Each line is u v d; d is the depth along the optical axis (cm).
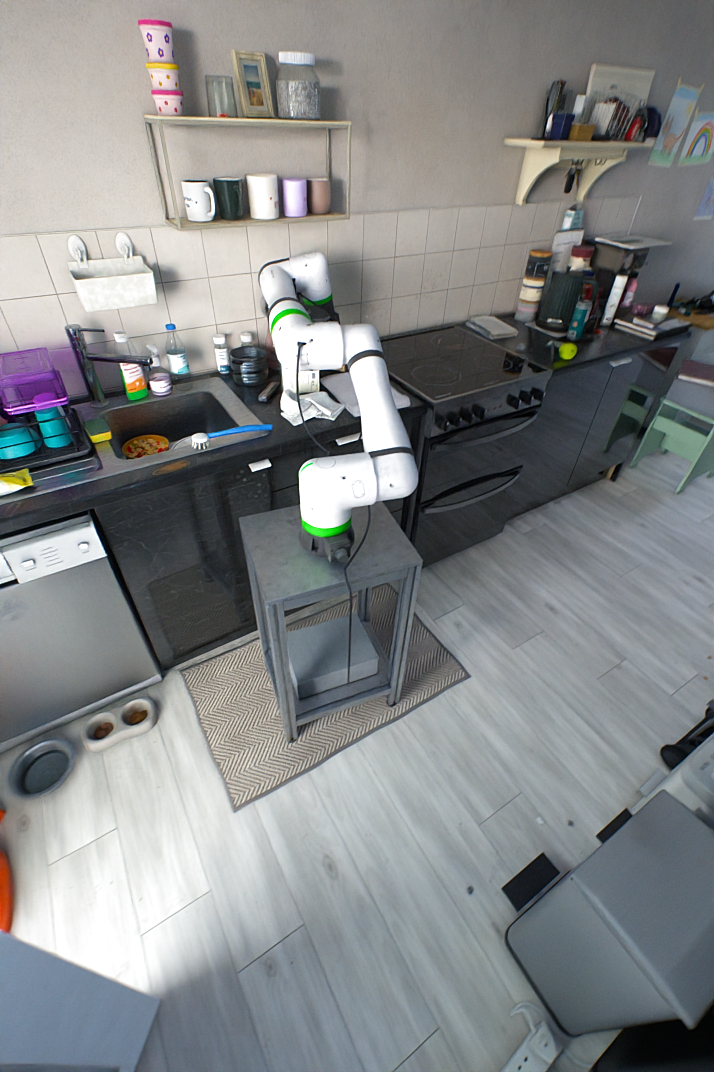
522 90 183.2
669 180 252.8
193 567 156.8
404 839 146.5
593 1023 101.8
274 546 130.9
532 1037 112.1
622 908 85.3
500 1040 115.2
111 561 142.7
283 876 138.5
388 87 158.8
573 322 213.4
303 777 159.2
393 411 126.0
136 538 139.1
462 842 146.3
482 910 134.0
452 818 151.3
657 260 286.3
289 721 158.0
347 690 166.4
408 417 166.1
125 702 177.1
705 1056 72.2
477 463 211.2
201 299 165.4
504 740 170.7
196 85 133.6
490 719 176.5
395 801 154.5
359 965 124.5
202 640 179.7
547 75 185.0
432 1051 113.5
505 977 123.7
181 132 137.7
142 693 180.0
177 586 157.8
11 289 137.4
